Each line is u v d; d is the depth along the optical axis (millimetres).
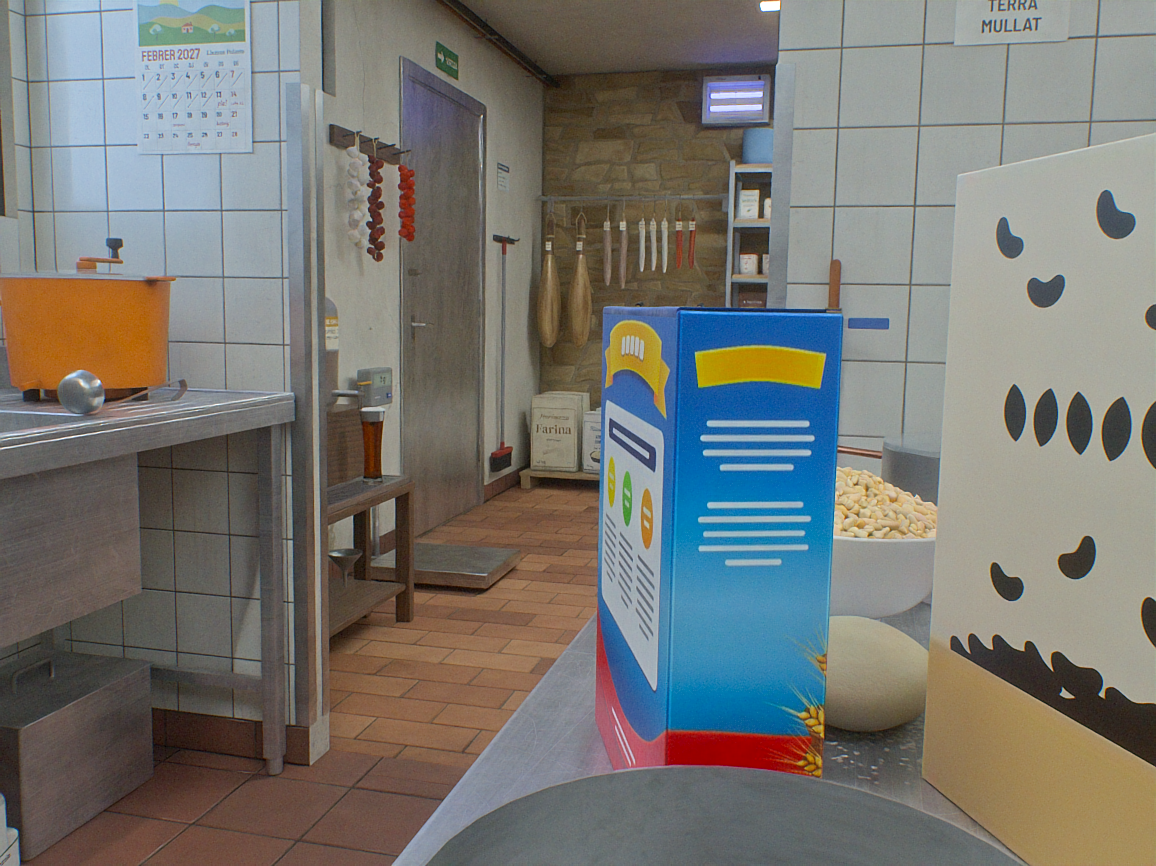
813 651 365
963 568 440
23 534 1646
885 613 651
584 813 347
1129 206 345
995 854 305
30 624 1669
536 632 3577
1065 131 1958
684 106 6521
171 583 2550
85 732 2202
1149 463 337
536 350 6857
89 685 2252
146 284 2140
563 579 4280
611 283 6771
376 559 4231
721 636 360
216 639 2537
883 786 465
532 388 6810
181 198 2427
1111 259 353
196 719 2577
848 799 343
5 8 2426
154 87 2407
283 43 2322
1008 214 408
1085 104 1944
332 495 3235
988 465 422
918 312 2057
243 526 2484
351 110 4136
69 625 2639
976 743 432
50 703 2148
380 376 4256
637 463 414
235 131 2370
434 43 4929
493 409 6044
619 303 6772
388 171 4497
